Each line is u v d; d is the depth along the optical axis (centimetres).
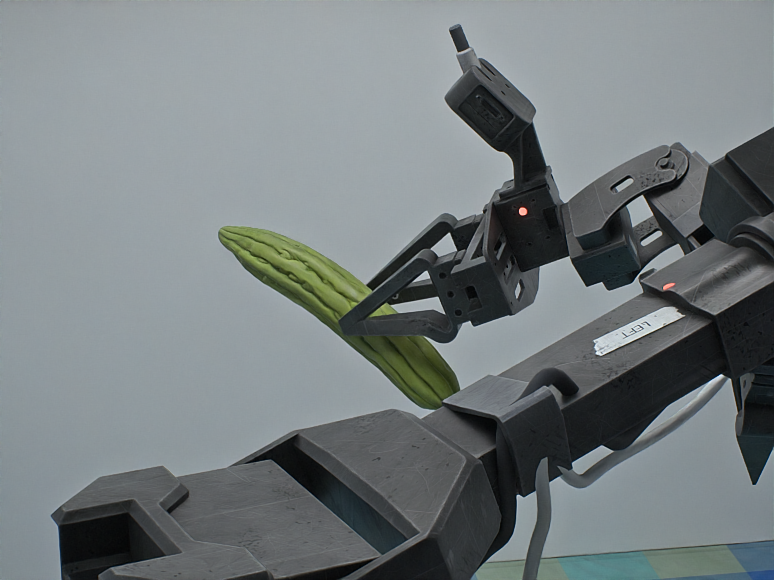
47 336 147.9
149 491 60.7
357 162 147.5
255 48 143.8
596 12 146.9
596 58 147.9
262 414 152.4
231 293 149.1
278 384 151.9
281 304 149.9
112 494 60.5
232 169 146.2
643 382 62.5
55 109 142.9
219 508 60.4
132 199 145.7
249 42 143.6
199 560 55.6
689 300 64.1
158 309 148.6
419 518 57.5
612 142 150.1
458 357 153.4
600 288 153.5
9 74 141.6
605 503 159.2
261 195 147.1
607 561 159.1
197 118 144.7
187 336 149.6
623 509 159.6
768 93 150.8
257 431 152.7
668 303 65.2
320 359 151.8
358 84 145.7
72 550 59.3
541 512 61.6
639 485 159.2
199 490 61.8
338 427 64.1
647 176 107.8
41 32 141.1
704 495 160.3
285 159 146.6
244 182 146.7
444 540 57.2
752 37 149.3
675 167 107.7
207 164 145.8
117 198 145.6
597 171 150.6
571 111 148.9
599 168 150.6
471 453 60.7
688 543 161.4
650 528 160.5
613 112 149.4
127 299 148.0
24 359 148.2
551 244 110.7
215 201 146.8
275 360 151.2
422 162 148.3
